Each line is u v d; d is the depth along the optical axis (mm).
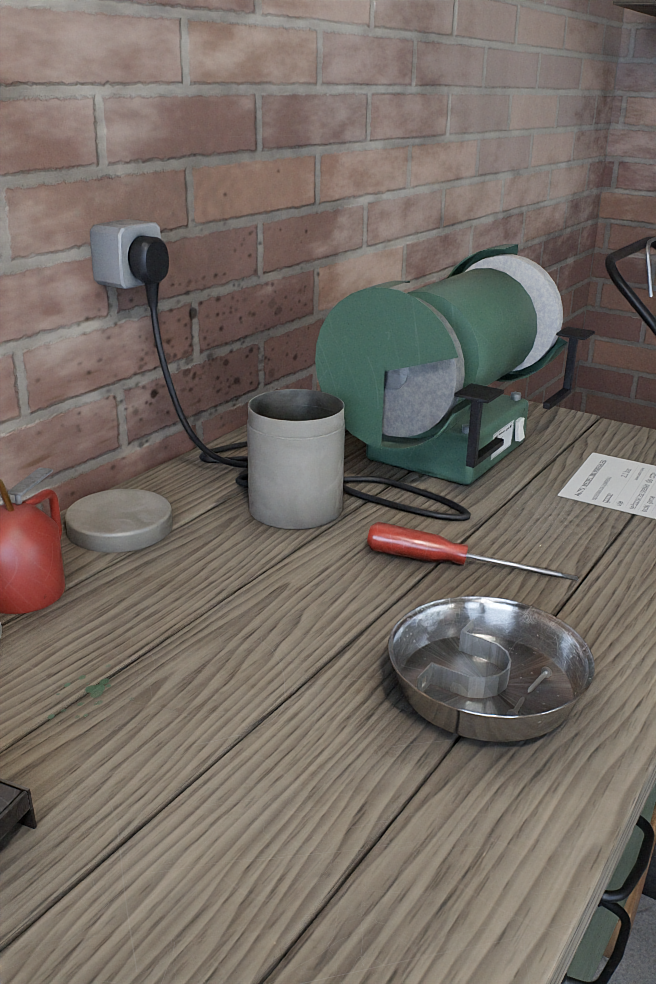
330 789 580
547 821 556
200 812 559
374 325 906
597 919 1045
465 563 854
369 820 556
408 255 1484
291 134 1142
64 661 701
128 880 509
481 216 1687
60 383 924
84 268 912
